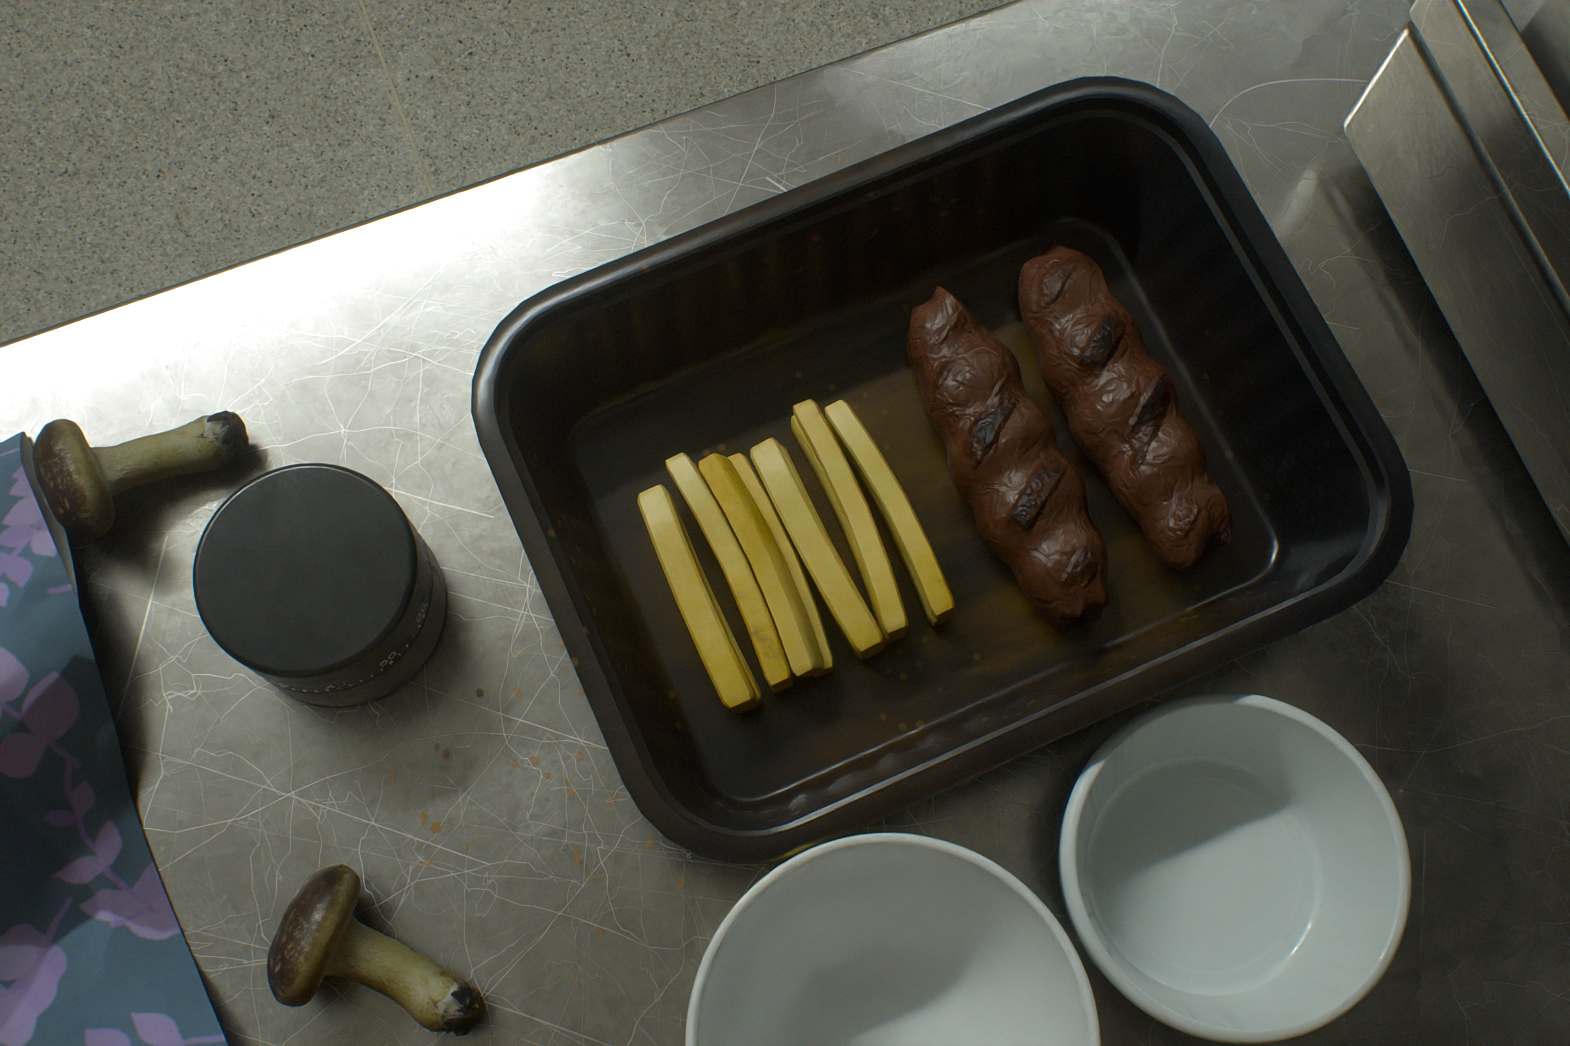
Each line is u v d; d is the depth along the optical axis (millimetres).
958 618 503
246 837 486
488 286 535
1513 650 502
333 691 475
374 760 492
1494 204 469
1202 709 456
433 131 1556
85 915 475
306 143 1553
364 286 535
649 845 484
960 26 562
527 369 482
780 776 489
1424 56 477
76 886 476
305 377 526
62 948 470
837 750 491
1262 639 447
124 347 529
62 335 530
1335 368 468
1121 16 563
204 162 1547
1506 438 521
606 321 488
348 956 457
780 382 524
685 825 433
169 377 526
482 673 499
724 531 490
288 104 1564
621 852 485
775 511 501
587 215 542
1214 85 556
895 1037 465
